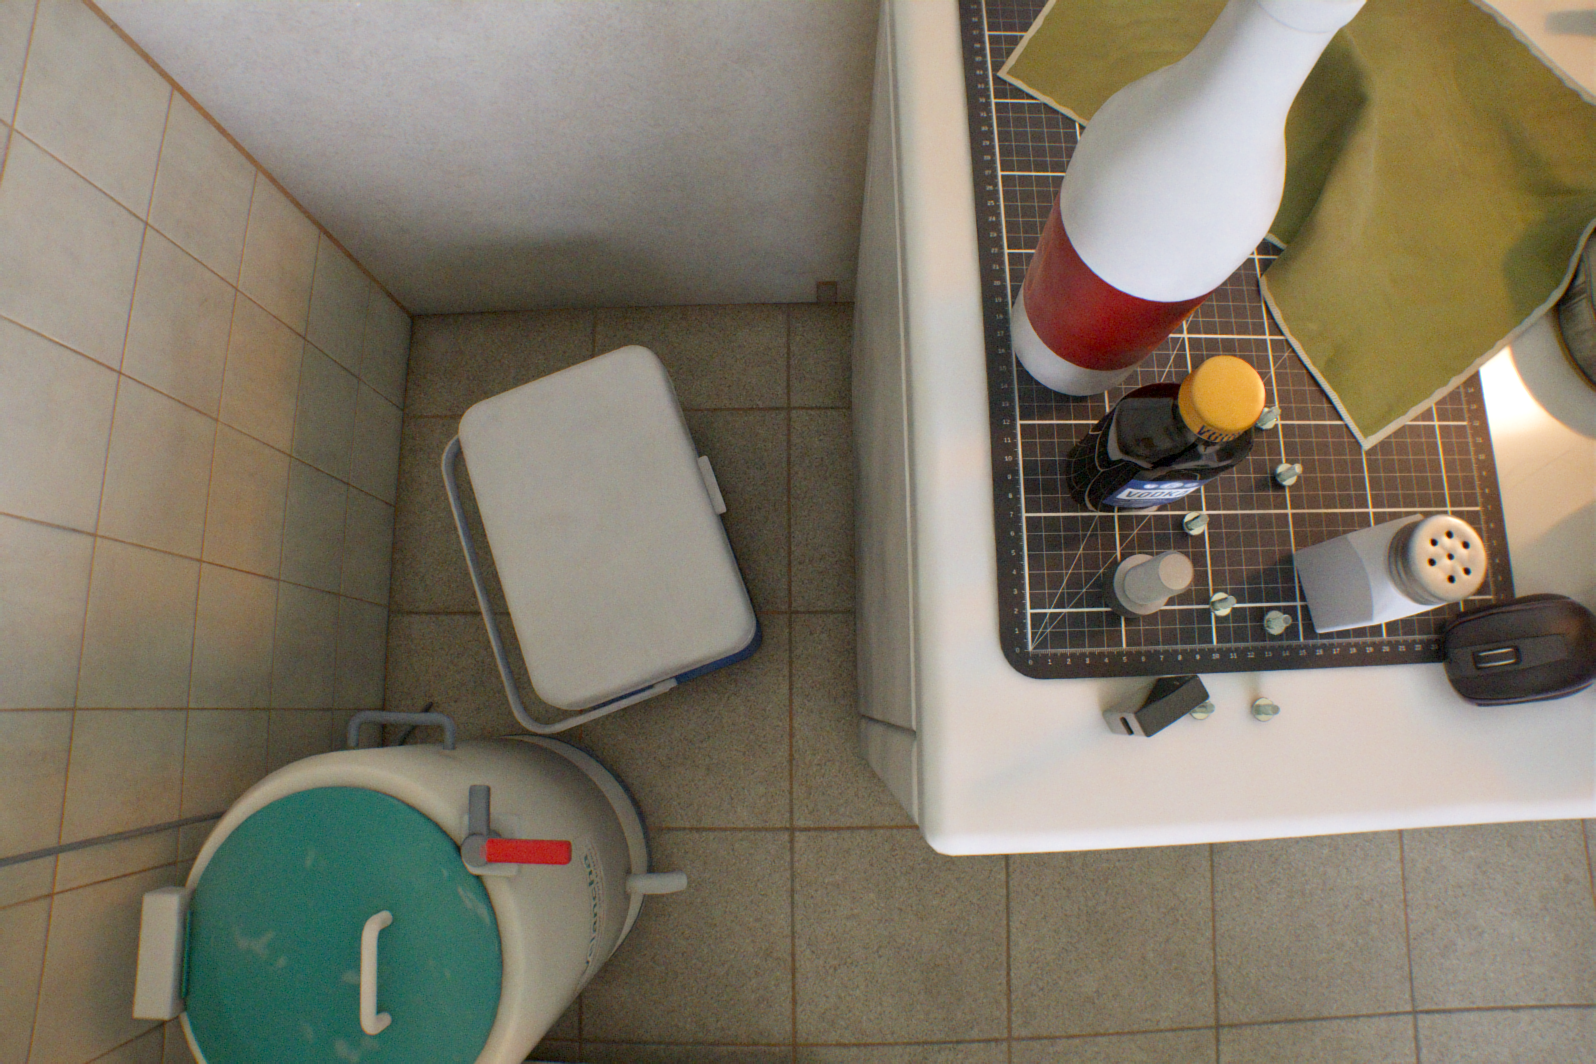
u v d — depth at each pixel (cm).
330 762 75.0
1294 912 124.5
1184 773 46.1
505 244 122.3
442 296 137.6
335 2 75.8
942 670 47.4
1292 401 49.6
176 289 85.8
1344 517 48.3
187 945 69.6
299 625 109.2
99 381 75.5
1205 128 28.8
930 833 46.3
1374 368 49.8
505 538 102.1
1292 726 46.4
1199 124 28.9
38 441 68.9
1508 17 55.1
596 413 104.8
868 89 91.6
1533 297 50.7
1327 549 44.2
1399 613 40.7
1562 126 51.4
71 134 71.8
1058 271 39.5
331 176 103.3
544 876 78.5
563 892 81.8
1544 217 51.5
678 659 99.5
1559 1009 121.1
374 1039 67.7
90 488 74.5
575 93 91.0
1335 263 49.9
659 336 142.6
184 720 86.3
